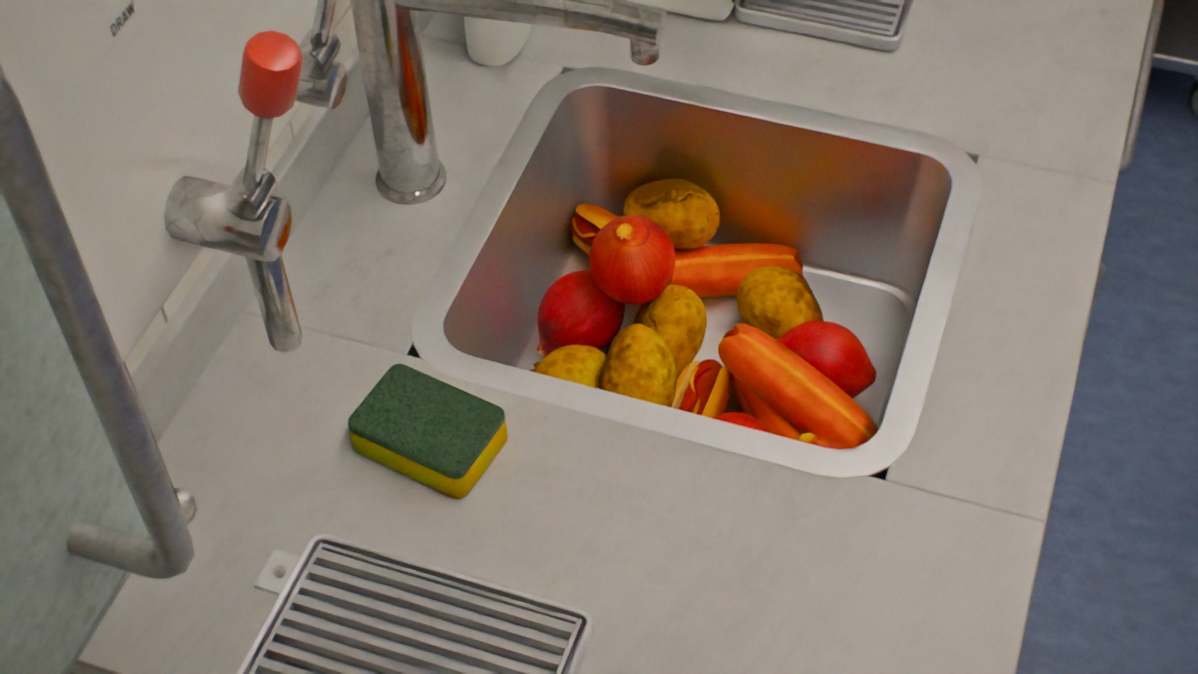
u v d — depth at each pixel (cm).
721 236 146.3
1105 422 225.8
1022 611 104.4
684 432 114.1
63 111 58.5
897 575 106.3
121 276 65.1
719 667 102.2
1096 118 134.2
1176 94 269.2
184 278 114.8
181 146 67.2
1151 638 203.8
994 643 102.9
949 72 138.4
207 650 103.8
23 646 43.8
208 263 117.6
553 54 141.0
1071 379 116.5
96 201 62.0
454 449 109.7
